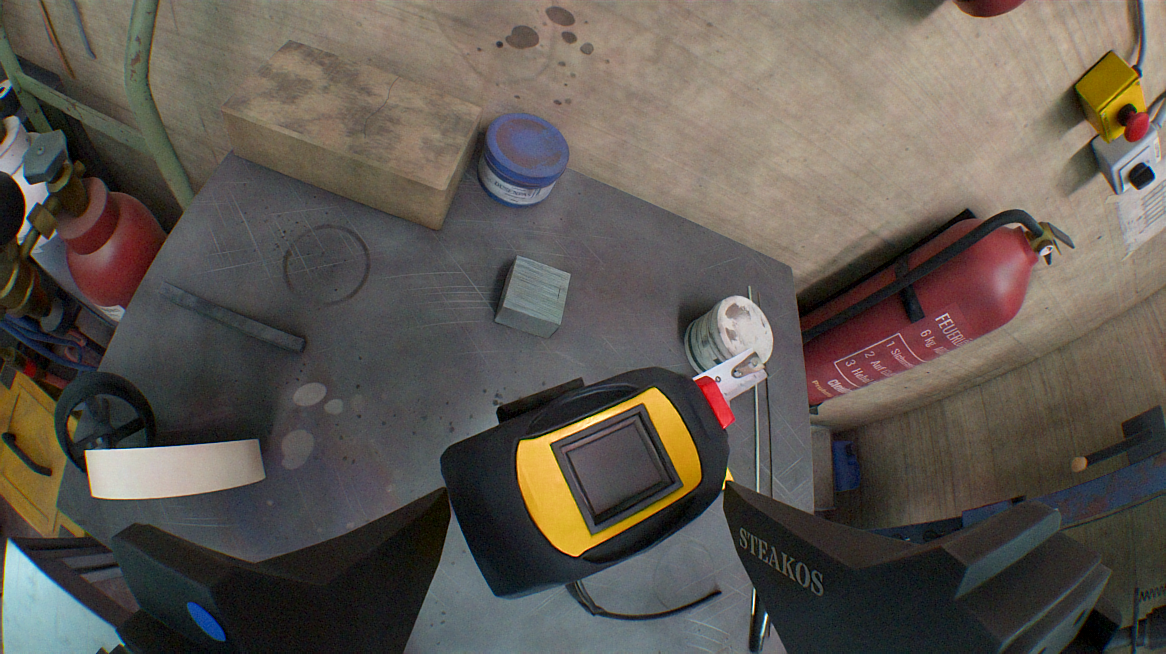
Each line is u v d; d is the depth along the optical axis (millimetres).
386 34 373
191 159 560
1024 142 350
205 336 225
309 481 219
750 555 85
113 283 257
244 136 277
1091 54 232
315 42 378
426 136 334
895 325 478
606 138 465
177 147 534
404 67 407
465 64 401
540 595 245
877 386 1019
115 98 427
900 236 524
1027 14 239
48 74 268
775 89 383
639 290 434
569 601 250
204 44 366
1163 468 245
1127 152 252
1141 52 185
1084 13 206
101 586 303
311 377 255
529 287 339
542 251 405
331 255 307
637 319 414
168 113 464
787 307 529
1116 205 363
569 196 457
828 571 58
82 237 211
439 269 348
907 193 458
